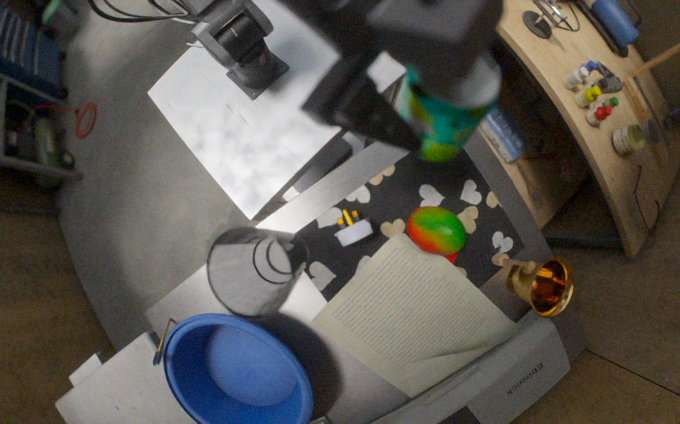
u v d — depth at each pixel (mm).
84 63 1364
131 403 415
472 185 441
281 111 479
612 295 474
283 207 440
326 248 436
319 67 483
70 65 1369
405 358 425
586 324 481
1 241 708
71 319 1029
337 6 143
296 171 472
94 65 1360
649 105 488
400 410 401
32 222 1018
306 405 338
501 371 358
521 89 1043
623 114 503
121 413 412
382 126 207
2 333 498
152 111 1327
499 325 427
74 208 1297
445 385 377
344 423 418
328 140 475
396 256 434
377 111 199
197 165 1306
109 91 1341
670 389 166
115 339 1248
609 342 376
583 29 518
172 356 345
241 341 424
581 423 274
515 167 1099
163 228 1288
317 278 433
